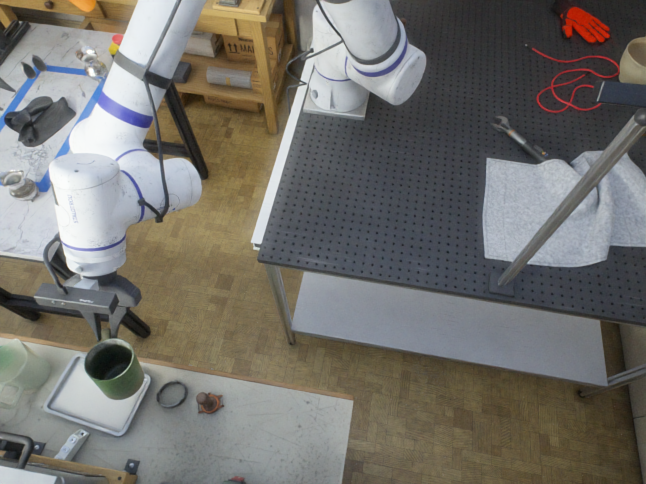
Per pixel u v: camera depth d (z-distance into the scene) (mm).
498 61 1590
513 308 1801
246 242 2197
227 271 2120
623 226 1254
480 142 1405
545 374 1675
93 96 1541
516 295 1153
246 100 2425
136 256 2154
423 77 1547
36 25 1719
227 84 2417
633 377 1523
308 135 1413
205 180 2379
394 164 1359
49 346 1052
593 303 1145
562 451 1756
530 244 979
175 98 1893
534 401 1846
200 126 2566
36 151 1420
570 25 1656
